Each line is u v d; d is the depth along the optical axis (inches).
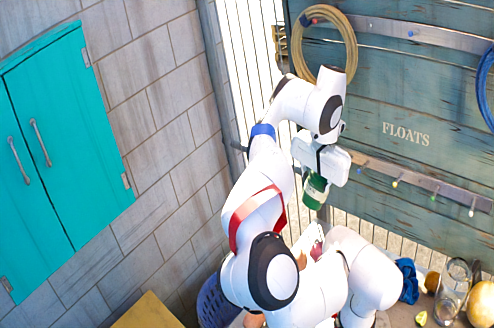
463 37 28.49
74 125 39.35
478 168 33.16
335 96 32.09
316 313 25.51
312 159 39.06
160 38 60.05
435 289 39.70
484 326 31.93
